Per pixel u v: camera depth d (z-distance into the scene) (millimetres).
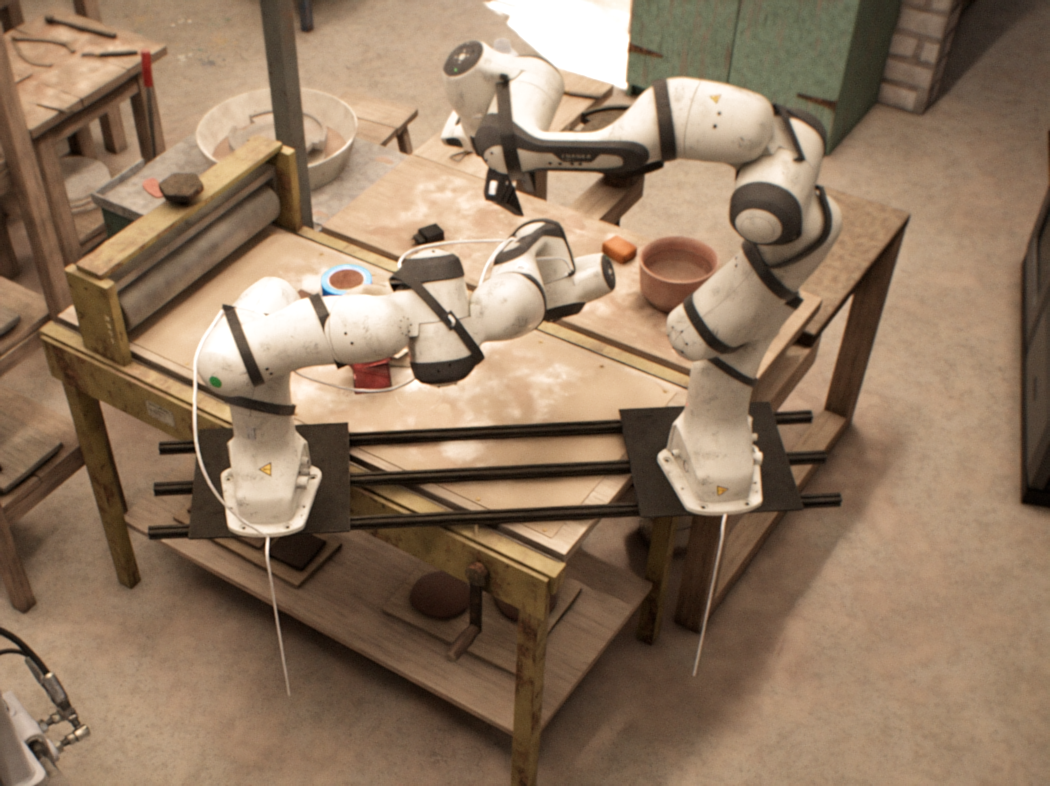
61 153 4957
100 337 2832
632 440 2588
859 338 3562
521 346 2829
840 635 3334
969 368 3974
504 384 2751
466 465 2598
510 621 3099
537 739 2855
